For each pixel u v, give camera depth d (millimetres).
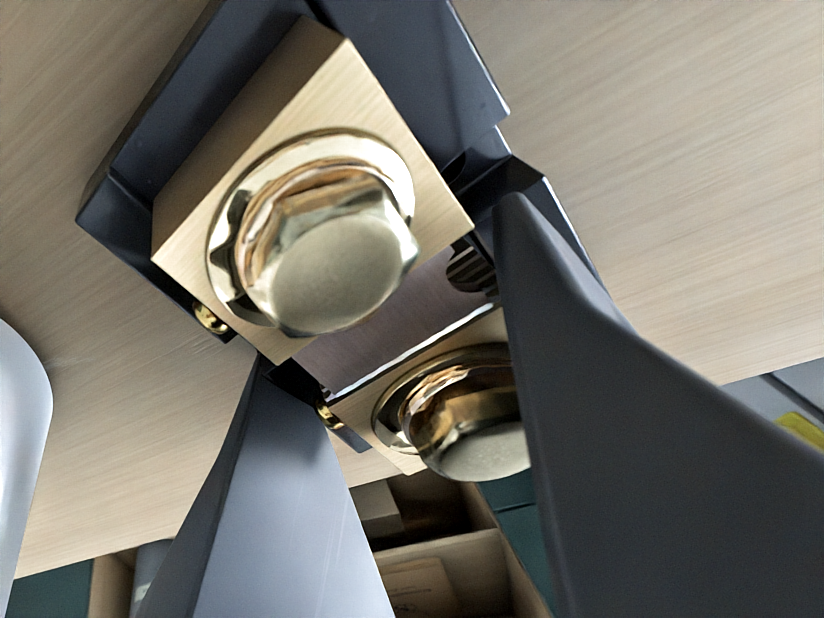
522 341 51
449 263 74
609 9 65
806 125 73
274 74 56
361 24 56
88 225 78
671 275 92
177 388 126
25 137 84
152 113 68
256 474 92
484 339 67
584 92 72
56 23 71
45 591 1738
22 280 105
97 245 98
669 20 65
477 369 67
